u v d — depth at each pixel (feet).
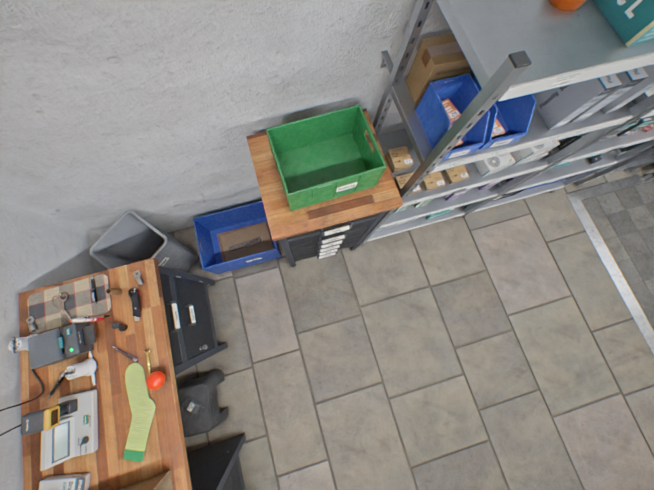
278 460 5.661
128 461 3.268
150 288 3.769
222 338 6.227
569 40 2.008
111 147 3.554
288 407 5.904
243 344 6.203
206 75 2.963
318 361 6.141
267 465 5.635
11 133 2.963
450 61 2.681
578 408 6.005
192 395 5.277
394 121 4.852
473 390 6.047
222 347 5.840
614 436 5.875
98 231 5.720
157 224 6.170
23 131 2.976
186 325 4.480
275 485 5.552
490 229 6.975
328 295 6.500
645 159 6.877
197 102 3.268
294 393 5.973
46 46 2.266
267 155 3.715
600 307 6.542
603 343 6.339
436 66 2.687
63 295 3.718
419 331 6.338
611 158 5.706
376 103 4.192
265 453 5.687
